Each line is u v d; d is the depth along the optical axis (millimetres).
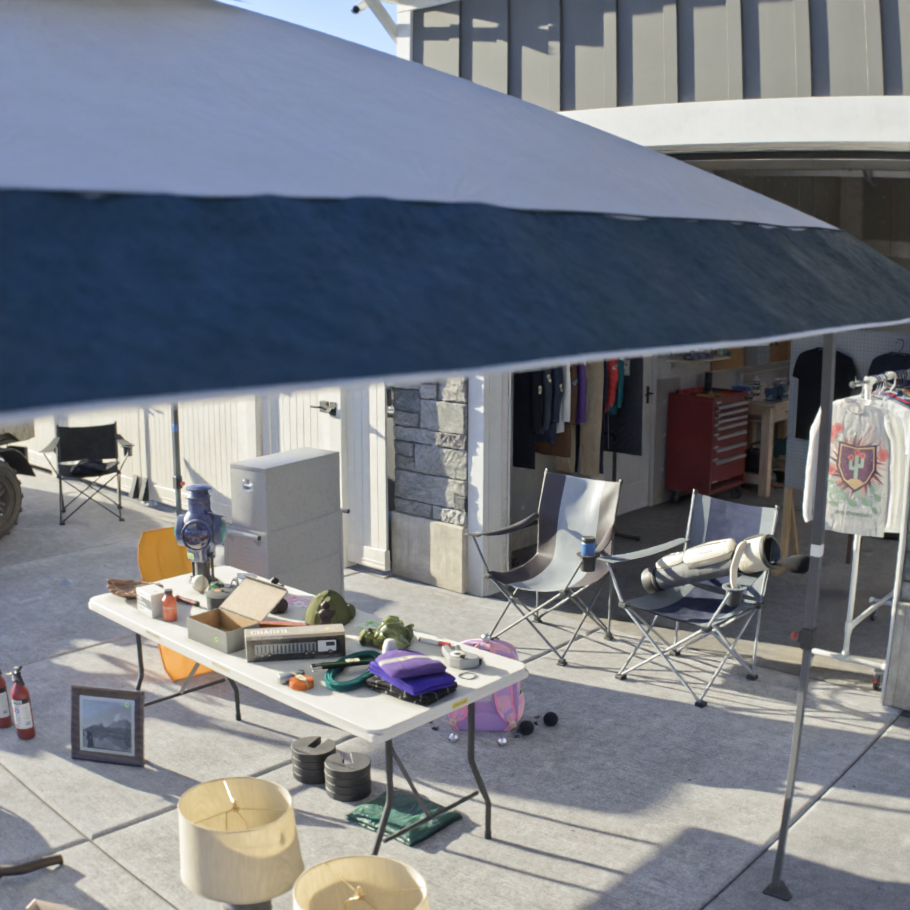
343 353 1224
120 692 4366
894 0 4510
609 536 5777
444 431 6796
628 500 9086
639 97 5566
